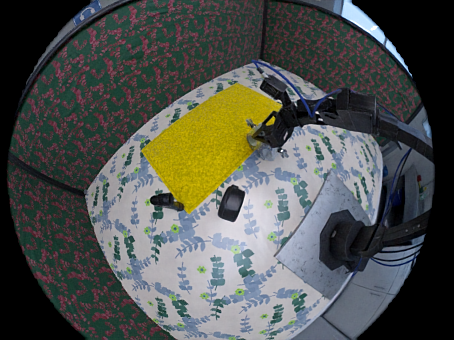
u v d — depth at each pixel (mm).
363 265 153
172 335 168
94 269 202
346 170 352
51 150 167
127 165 435
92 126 302
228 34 399
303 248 272
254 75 602
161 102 498
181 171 400
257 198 354
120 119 394
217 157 407
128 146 473
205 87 574
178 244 320
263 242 306
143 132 492
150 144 455
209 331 188
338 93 111
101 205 379
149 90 409
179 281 275
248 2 230
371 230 144
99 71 193
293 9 196
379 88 180
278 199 347
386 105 192
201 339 166
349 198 300
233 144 421
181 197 368
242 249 305
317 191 341
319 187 344
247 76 598
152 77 373
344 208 292
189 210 352
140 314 189
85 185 394
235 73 619
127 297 221
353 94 89
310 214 306
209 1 184
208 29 326
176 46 326
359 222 198
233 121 460
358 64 208
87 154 341
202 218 345
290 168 378
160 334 147
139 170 421
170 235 331
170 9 161
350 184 330
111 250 309
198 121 474
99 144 373
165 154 430
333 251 227
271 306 219
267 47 572
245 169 389
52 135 151
